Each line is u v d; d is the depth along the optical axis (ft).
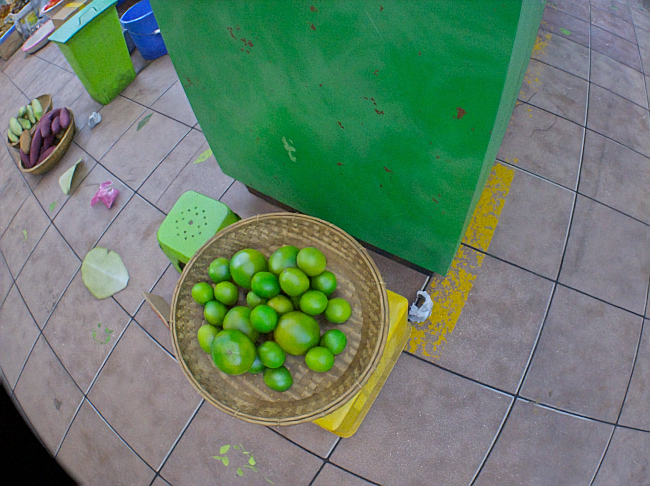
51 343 2.389
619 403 2.031
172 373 2.380
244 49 1.756
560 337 2.451
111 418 2.066
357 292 2.101
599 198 3.163
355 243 2.116
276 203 3.225
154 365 2.405
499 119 1.637
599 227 2.981
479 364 2.406
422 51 1.294
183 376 2.373
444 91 1.387
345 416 1.715
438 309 2.676
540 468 1.852
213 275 2.033
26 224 3.219
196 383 1.636
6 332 2.347
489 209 3.162
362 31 1.351
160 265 2.943
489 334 2.533
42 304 2.624
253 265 1.989
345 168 2.134
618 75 4.330
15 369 2.116
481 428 2.115
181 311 1.948
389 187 2.061
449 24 1.152
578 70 4.347
